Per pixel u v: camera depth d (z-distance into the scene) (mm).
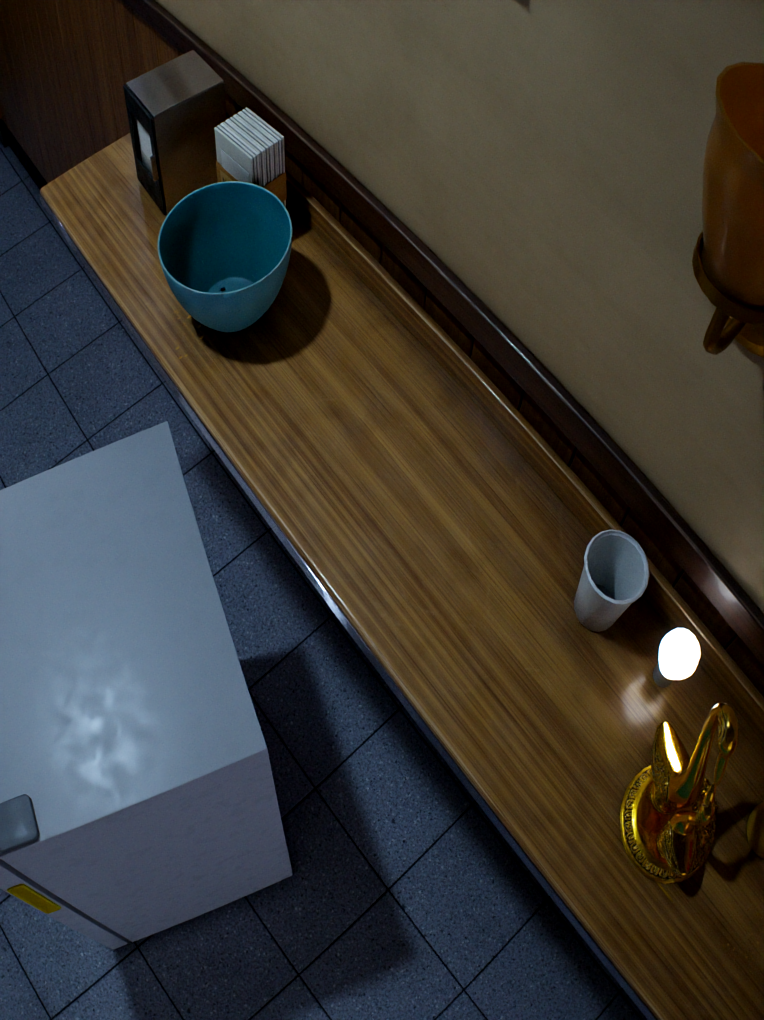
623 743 914
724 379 757
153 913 1569
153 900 1483
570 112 753
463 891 1821
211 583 1185
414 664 949
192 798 1116
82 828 1032
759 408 735
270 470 1052
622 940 815
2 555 1188
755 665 907
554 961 1751
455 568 1003
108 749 1072
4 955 1688
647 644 969
